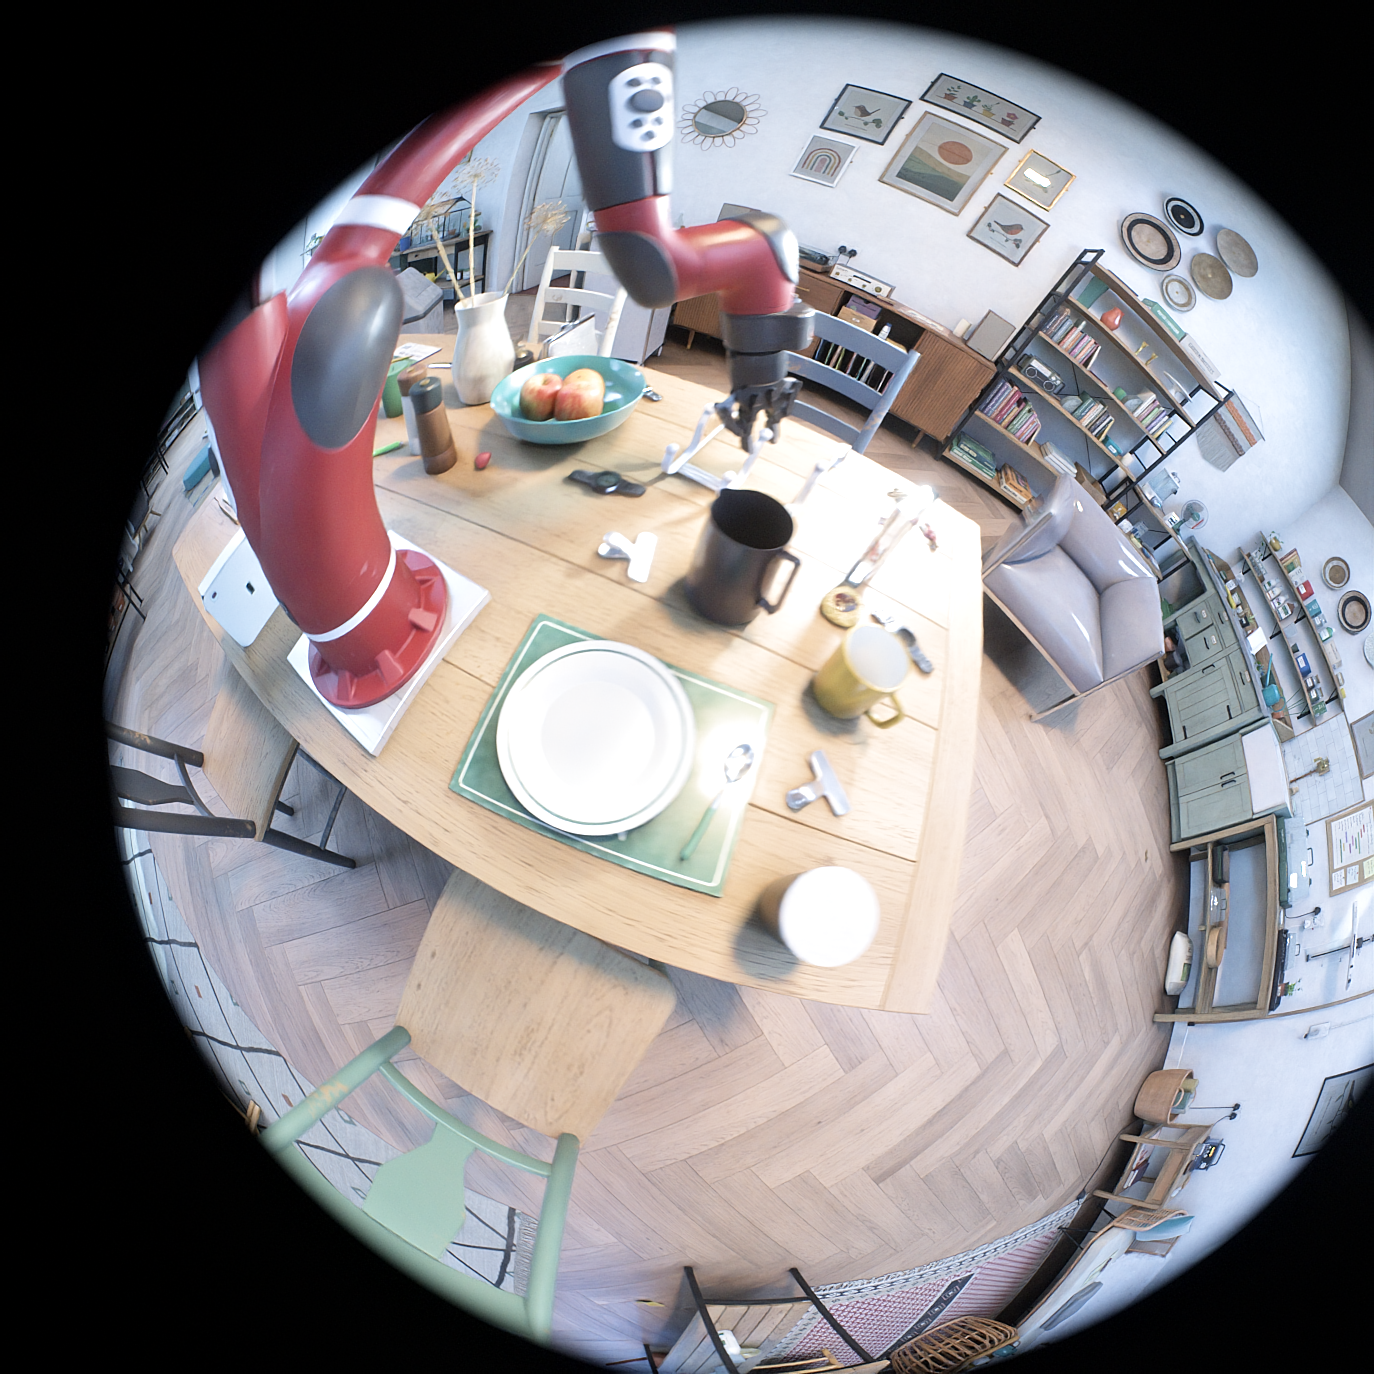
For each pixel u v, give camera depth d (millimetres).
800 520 613
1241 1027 946
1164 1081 1071
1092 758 1859
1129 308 1184
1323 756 1150
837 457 654
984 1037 1109
